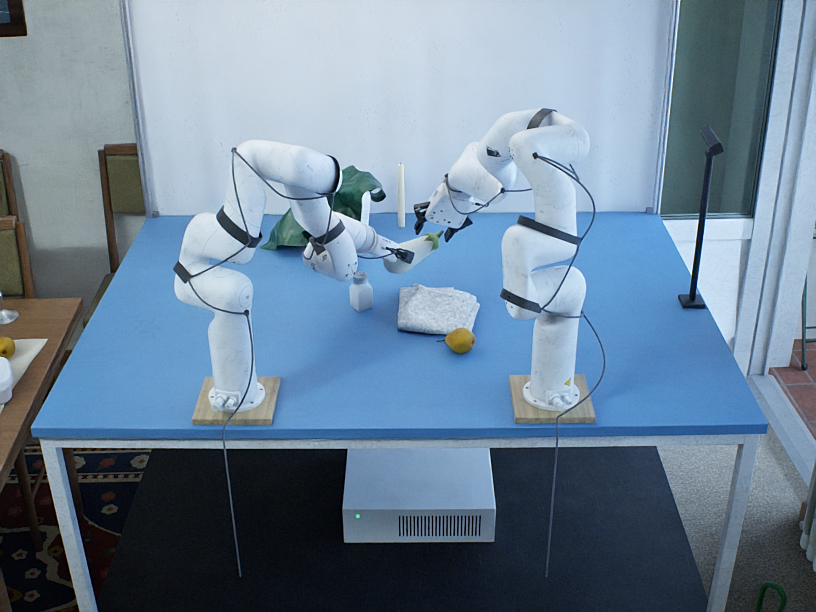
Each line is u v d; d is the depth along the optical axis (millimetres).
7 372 2537
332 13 2985
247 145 2208
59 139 3736
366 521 2830
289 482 3111
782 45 3346
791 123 3528
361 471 2960
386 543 2862
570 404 2227
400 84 3078
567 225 2099
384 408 2300
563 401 2256
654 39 3003
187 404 2325
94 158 3776
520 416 2233
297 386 2385
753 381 3957
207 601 2667
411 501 2837
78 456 3605
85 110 3690
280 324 2645
